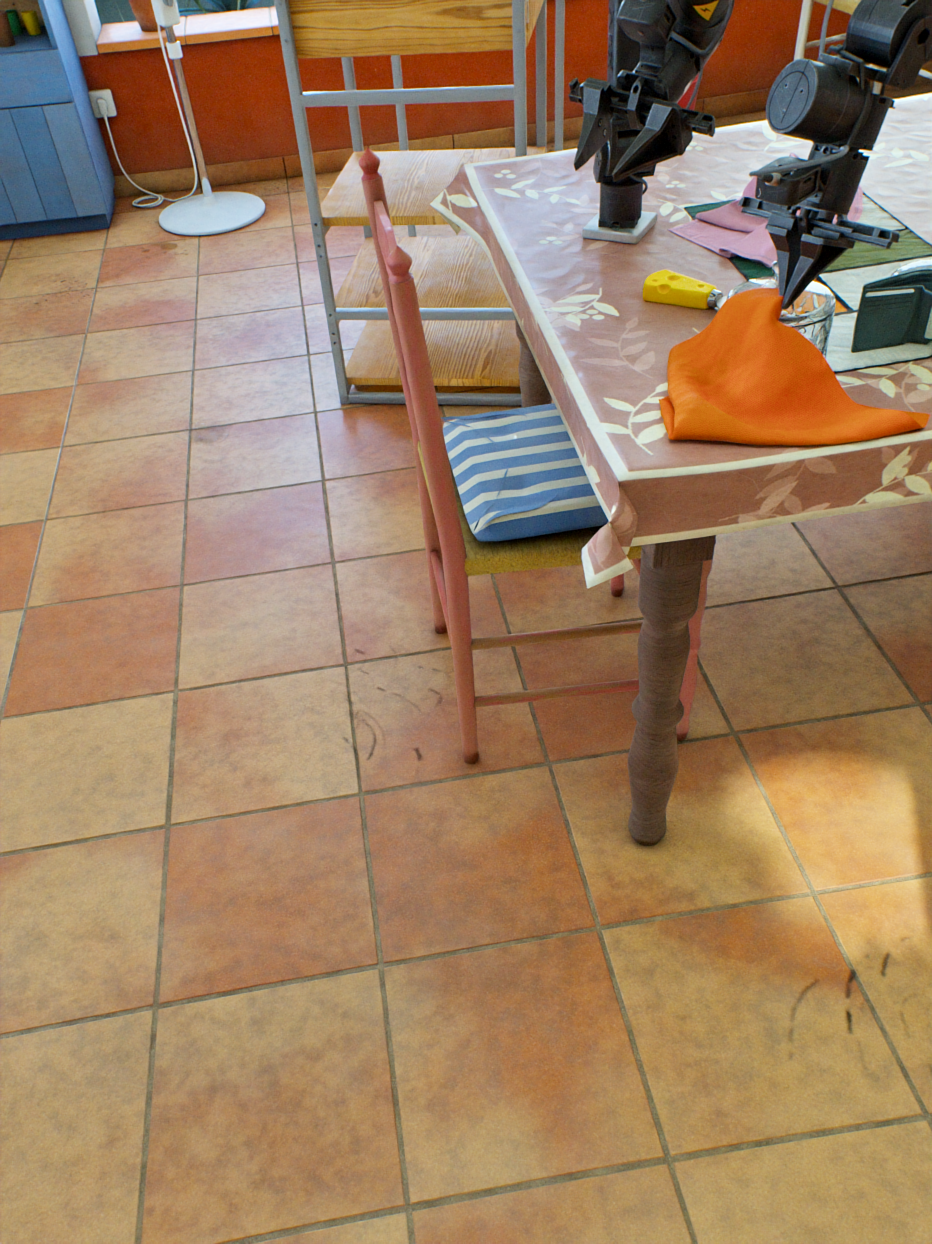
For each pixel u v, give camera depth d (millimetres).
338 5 2150
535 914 1574
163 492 2503
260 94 3856
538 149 2663
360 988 1507
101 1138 1383
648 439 1135
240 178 4026
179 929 1603
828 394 1139
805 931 1523
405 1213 1288
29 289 3438
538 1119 1355
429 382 1305
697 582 1283
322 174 4048
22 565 2327
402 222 2424
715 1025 1429
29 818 1789
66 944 1601
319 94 2245
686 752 1785
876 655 1922
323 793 1778
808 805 1686
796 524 2226
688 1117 1344
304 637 2078
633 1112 1353
